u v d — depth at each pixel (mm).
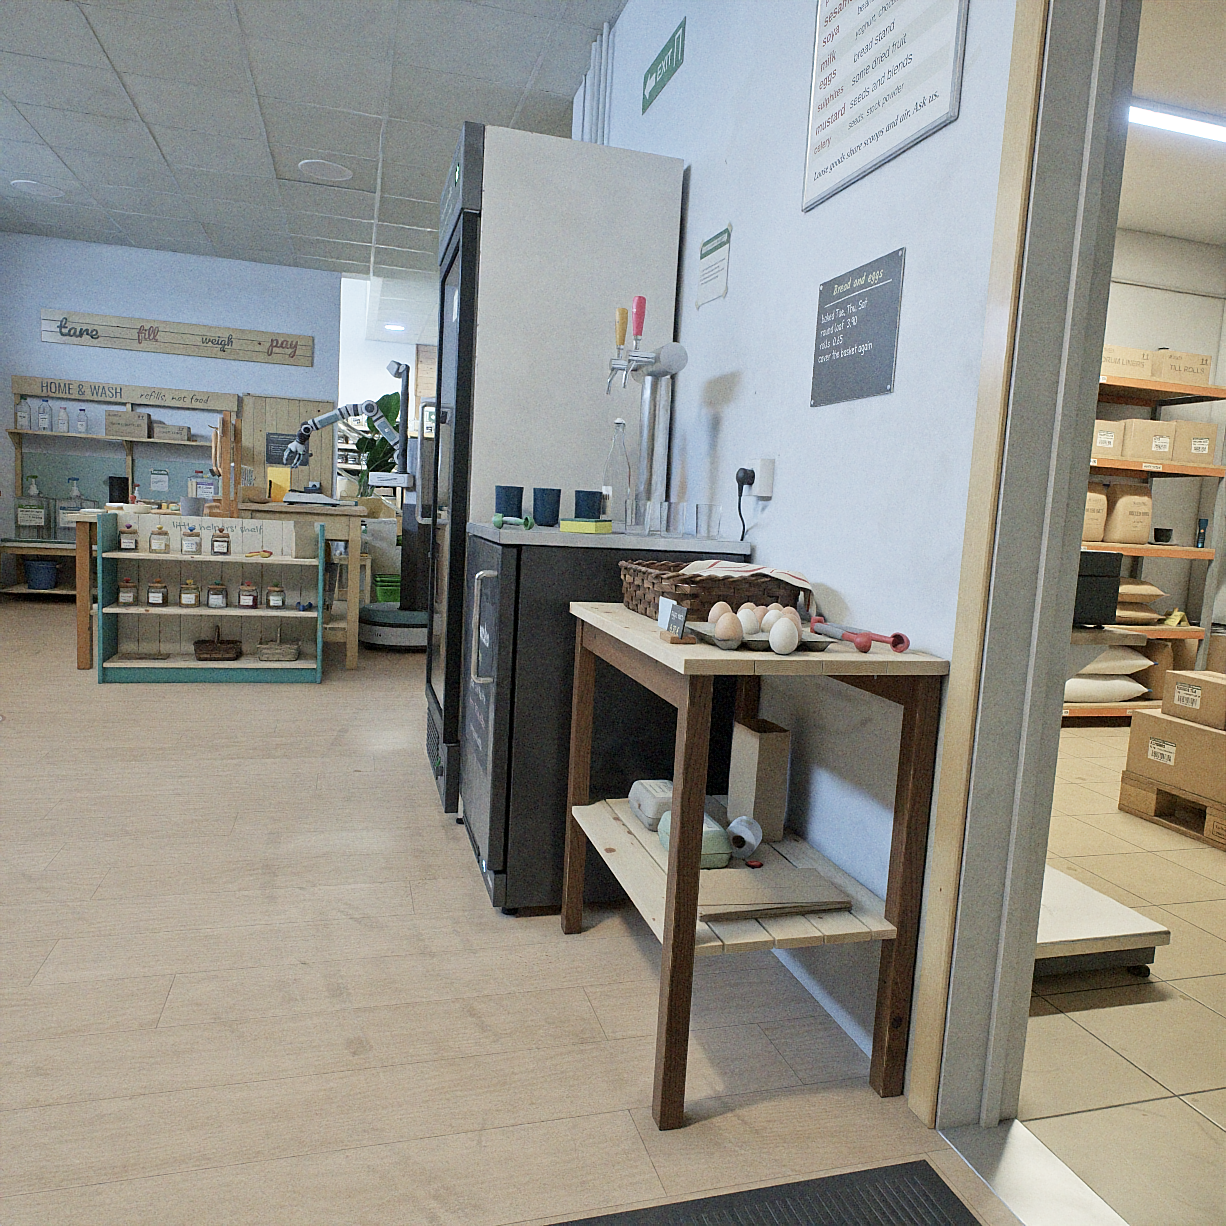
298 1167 1294
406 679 4794
